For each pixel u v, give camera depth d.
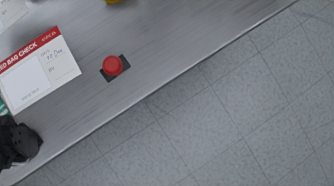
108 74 0.430
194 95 1.352
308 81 1.385
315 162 1.380
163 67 0.483
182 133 1.345
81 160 1.317
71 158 1.315
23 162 0.412
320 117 1.386
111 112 0.477
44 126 0.471
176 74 0.484
